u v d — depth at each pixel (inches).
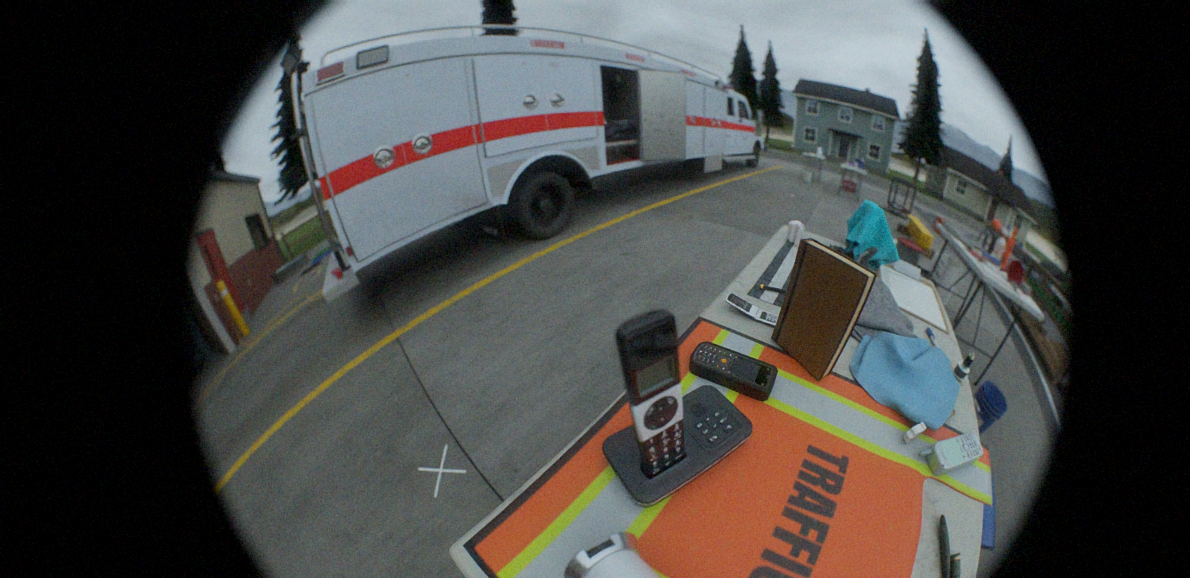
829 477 9.84
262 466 26.60
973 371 42.10
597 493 10.56
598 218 128.58
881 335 14.84
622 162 121.65
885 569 5.71
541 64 68.30
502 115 69.57
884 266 25.78
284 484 26.31
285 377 51.60
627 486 9.71
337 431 40.50
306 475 30.24
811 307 13.73
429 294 83.44
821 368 13.79
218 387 40.26
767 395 13.29
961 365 11.88
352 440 39.55
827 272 12.19
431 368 56.46
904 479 8.57
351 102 34.00
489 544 8.53
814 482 9.83
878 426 11.25
